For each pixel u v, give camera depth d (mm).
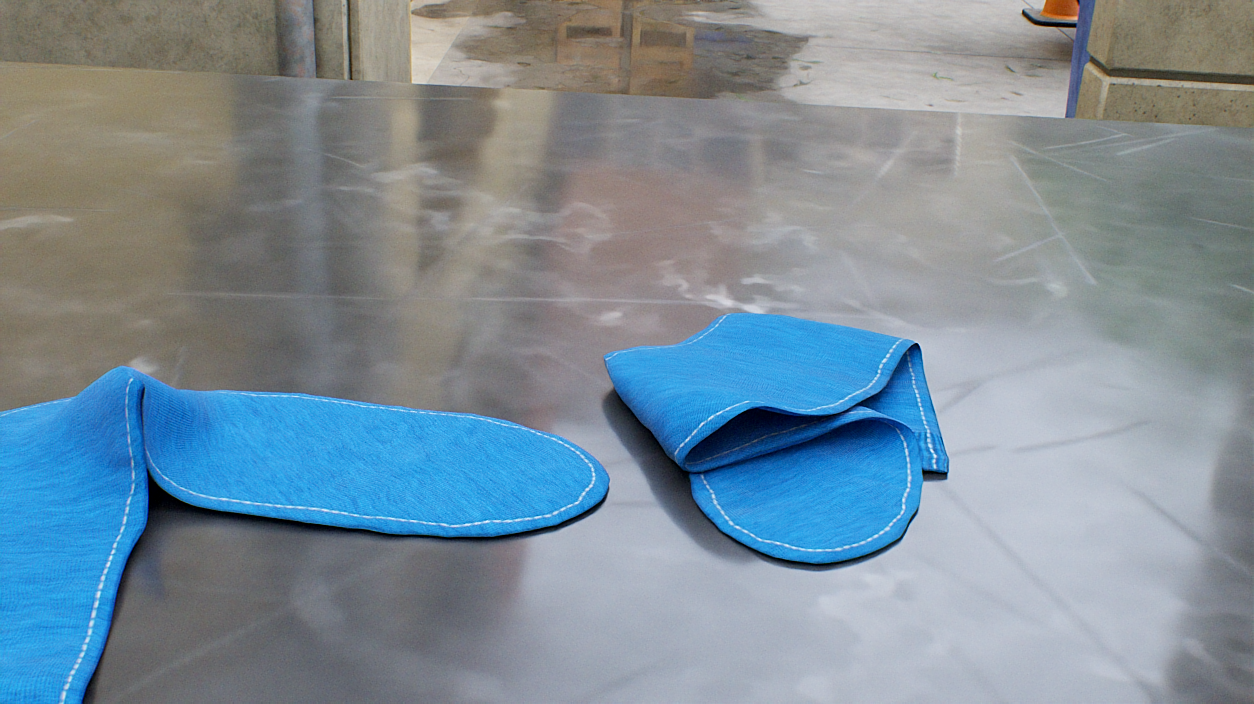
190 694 273
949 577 326
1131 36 2495
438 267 485
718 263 504
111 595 295
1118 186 619
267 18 3008
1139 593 324
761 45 4910
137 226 504
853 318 464
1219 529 353
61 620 288
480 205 547
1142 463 382
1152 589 326
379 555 320
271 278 467
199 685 275
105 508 324
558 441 371
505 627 298
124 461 328
